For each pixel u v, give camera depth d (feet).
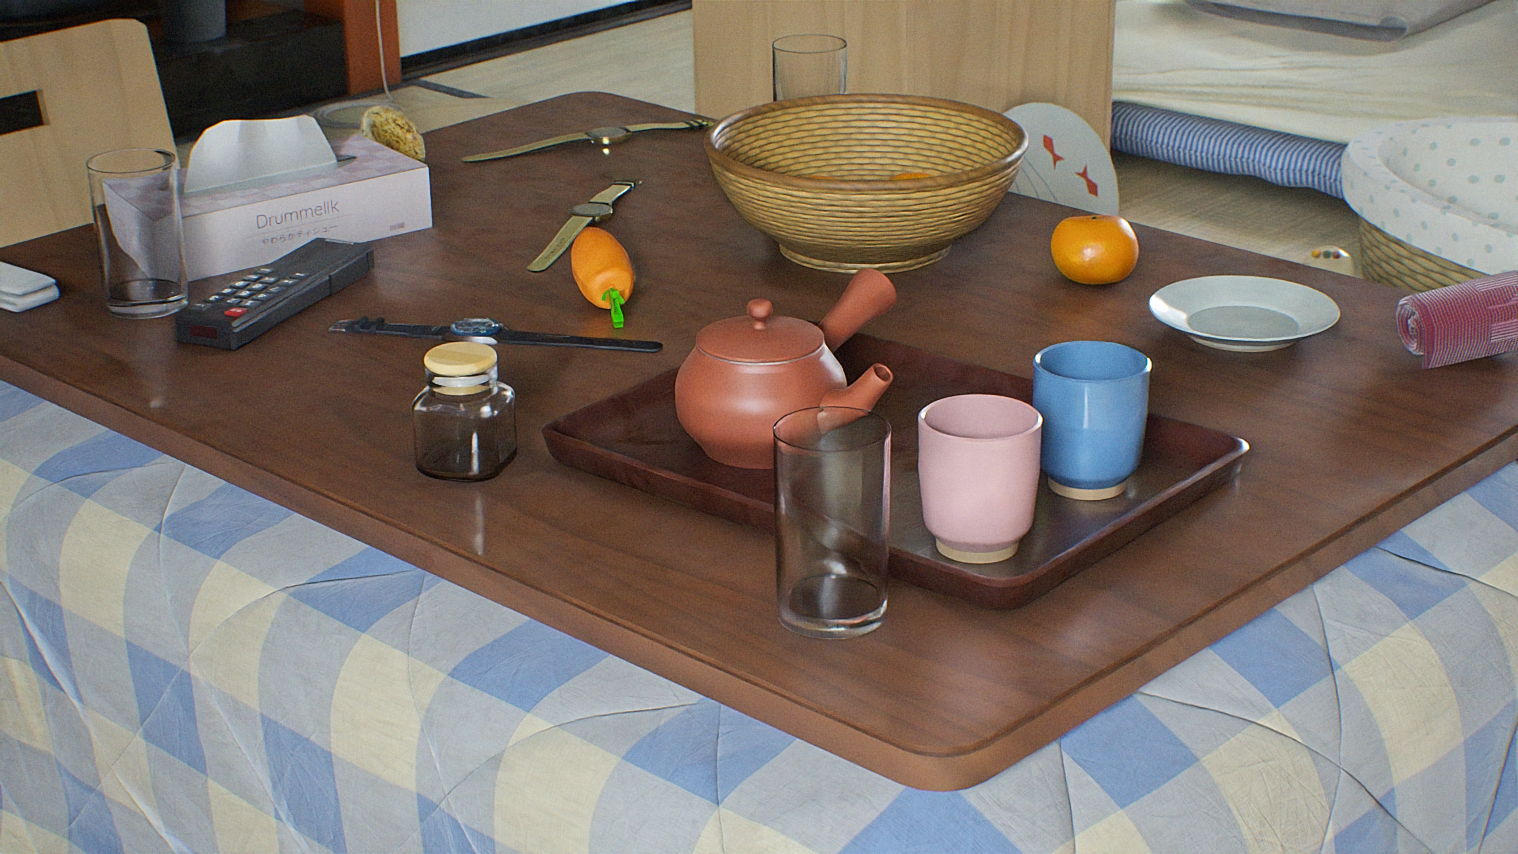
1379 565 4.929
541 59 13.767
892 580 4.637
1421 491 5.006
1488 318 5.536
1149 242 6.396
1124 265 6.054
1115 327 5.836
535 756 4.412
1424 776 4.742
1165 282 6.117
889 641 4.415
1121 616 4.492
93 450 5.522
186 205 6.239
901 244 6.074
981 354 5.688
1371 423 5.291
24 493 5.468
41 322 5.960
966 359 5.661
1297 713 4.542
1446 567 5.009
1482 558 5.056
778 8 9.796
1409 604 4.861
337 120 12.697
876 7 9.450
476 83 13.321
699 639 4.431
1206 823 4.313
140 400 5.499
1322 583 4.839
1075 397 4.783
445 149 7.242
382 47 13.205
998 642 4.406
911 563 4.570
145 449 5.495
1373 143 8.601
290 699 4.848
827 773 4.196
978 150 6.503
